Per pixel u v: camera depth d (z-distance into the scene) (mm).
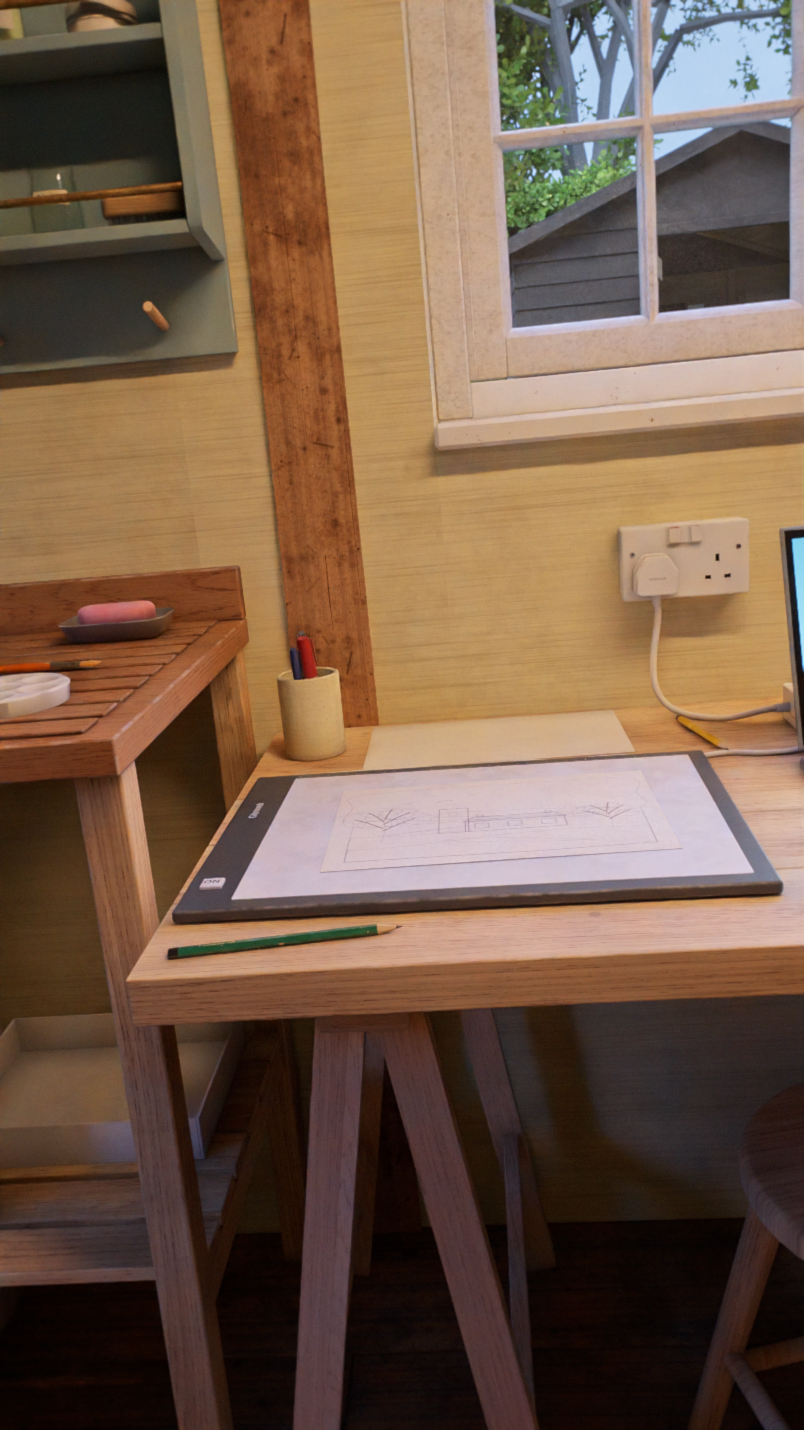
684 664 1410
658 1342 1407
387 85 1268
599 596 1395
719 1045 1537
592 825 1002
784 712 1310
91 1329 1512
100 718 966
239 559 1411
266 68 1264
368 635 1417
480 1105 1583
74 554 1422
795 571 1127
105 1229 1155
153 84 1268
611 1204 1609
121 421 1378
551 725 1372
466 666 1427
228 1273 1586
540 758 1248
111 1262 1108
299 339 1333
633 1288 1493
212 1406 1077
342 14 1254
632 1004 1530
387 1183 1614
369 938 854
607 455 1353
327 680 1302
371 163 1289
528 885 892
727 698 1417
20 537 1421
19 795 1508
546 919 859
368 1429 1325
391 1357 1421
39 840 1523
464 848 976
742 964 793
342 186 1297
